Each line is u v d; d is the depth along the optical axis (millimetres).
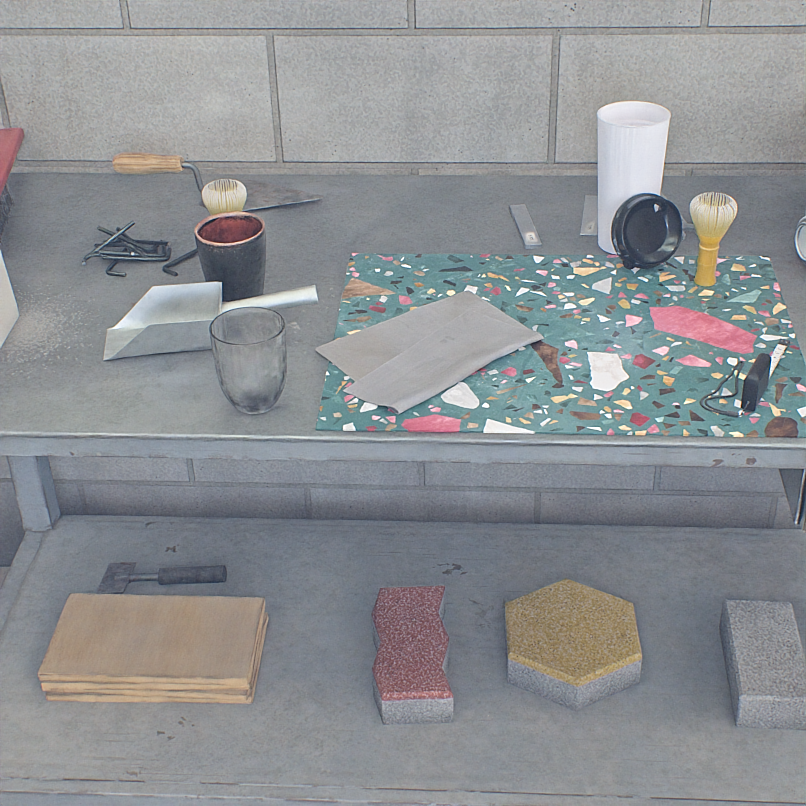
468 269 1714
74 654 1948
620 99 1913
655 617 2069
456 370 1498
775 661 1905
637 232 1685
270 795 1809
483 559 2190
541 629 1967
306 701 1942
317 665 2001
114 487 2364
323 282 1701
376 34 1881
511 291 1664
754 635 1948
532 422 1430
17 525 2426
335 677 1980
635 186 1680
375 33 1880
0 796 1834
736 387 1472
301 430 1433
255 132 1974
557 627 1970
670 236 1698
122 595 2049
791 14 1832
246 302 1571
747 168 1960
